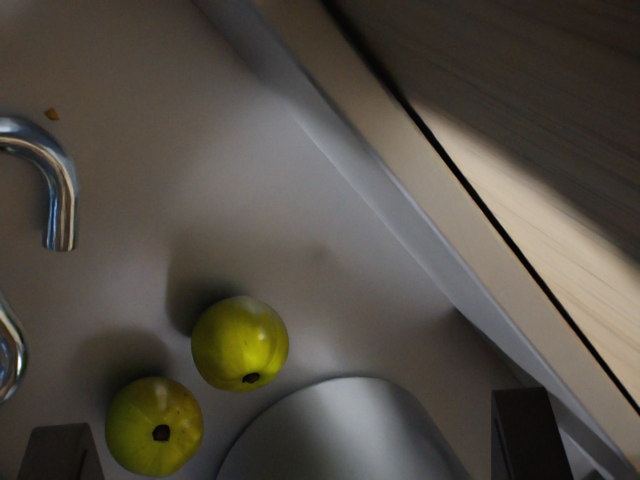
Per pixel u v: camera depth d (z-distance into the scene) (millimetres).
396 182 258
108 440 342
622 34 120
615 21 119
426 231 280
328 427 370
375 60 245
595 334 297
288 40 228
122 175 324
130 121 317
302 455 364
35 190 314
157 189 331
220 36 318
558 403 370
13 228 317
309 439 368
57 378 346
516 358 364
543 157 190
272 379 350
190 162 332
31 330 334
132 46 308
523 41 149
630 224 179
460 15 164
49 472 78
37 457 79
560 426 454
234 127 333
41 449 80
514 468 74
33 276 326
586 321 292
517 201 239
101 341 346
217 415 380
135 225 333
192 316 357
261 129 337
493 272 284
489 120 201
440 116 235
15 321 320
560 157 181
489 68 174
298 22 227
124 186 326
